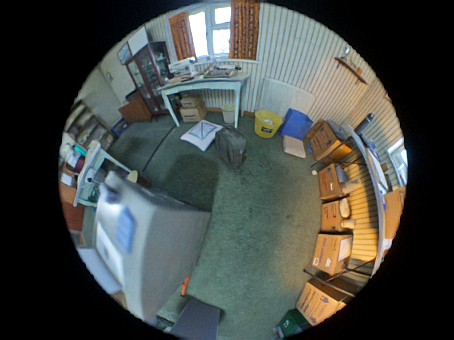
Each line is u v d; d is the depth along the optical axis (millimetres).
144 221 147
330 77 389
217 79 610
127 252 91
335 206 594
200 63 707
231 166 935
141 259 101
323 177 884
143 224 143
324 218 698
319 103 792
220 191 909
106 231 99
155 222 171
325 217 688
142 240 125
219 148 891
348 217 483
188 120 1368
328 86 508
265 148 1156
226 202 863
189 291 408
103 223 107
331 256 351
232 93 1159
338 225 475
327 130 828
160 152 1131
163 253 189
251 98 1170
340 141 655
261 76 812
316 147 1091
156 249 161
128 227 124
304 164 1066
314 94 724
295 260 571
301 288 368
